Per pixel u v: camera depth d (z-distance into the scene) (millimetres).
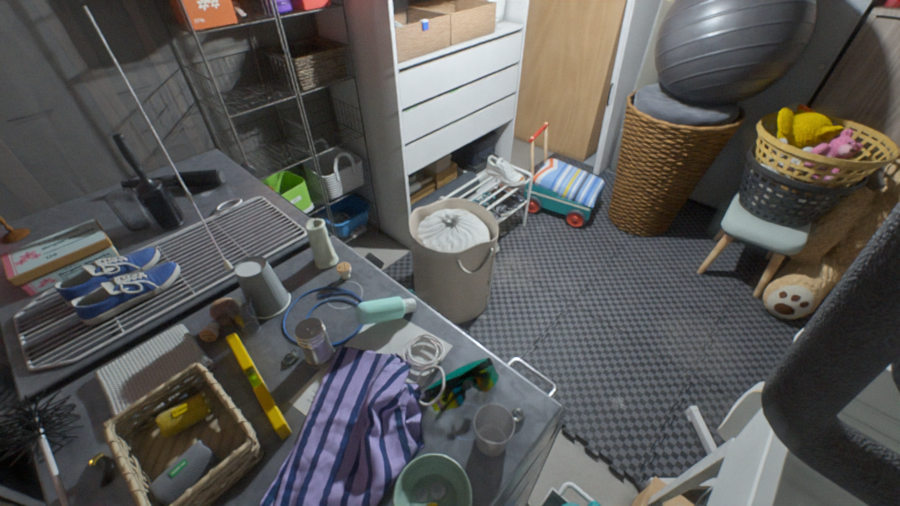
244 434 624
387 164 2117
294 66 1666
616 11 2479
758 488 498
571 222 2521
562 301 2069
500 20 2253
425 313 810
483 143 2665
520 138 3501
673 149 1979
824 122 1772
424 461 575
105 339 772
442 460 574
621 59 2459
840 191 1675
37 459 606
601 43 2635
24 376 713
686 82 1831
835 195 1703
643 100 2025
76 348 757
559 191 2462
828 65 1930
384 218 2459
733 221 1950
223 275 900
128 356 726
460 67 1992
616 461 1480
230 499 562
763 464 519
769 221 1923
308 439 615
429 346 749
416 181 2478
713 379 1725
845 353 203
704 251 2344
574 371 1763
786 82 2070
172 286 876
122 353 774
